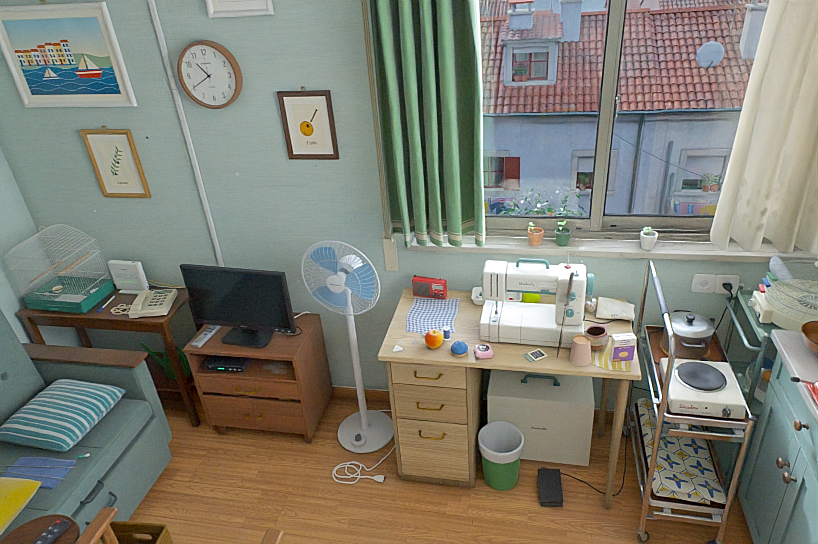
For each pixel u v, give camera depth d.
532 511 2.493
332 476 2.728
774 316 2.121
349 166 2.501
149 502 2.684
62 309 2.872
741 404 2.004
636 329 2.610
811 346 1.864
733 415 2.012
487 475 2.584
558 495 2.502
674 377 2.137
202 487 2.733
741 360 2.581
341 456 2.828
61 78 2.566
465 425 2.400
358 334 2.946
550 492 2.515
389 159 2.368
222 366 2.759
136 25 2.387
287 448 2.898
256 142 2.534
